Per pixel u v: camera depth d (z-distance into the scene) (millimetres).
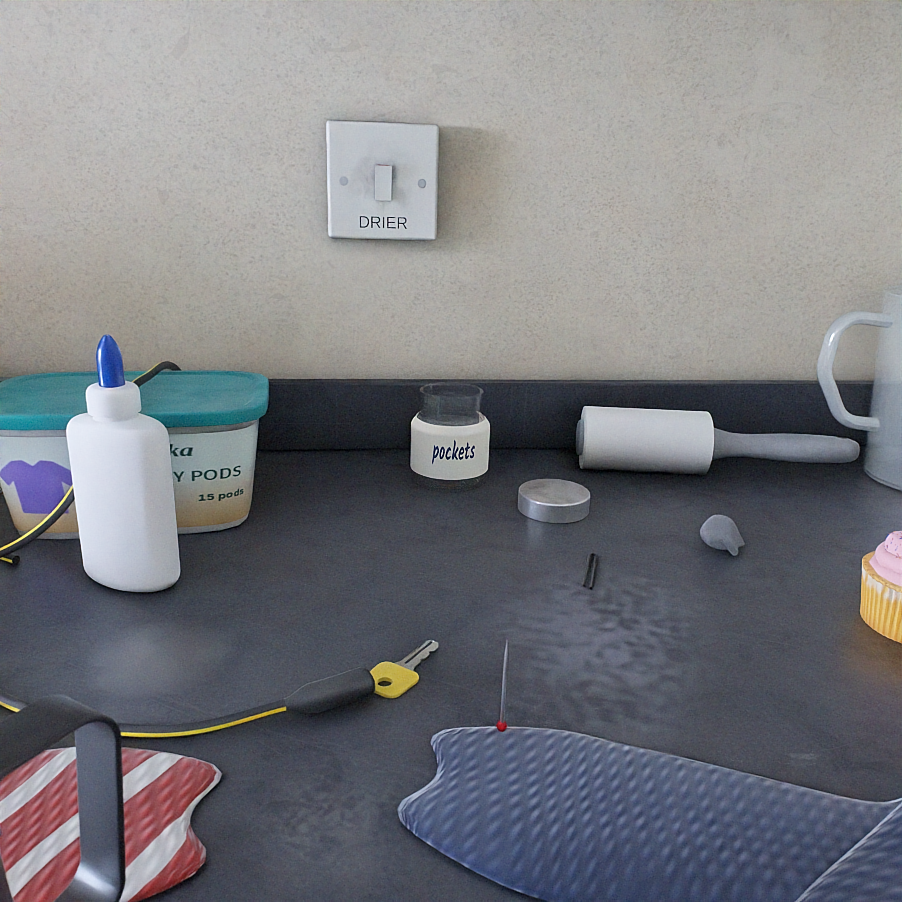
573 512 565
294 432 688
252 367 682
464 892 273
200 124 617
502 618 441
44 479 497
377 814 304
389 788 317
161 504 438
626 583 484
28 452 489
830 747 349
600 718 362
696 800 310
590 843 289
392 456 687
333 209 632
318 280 664
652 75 641
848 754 345
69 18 586
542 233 672
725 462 698
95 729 213
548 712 365
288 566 491
